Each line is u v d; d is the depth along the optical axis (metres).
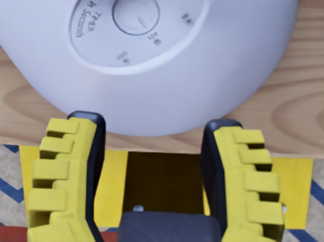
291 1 0.319
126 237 0.156
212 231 0.158
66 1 0.314
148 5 0.312
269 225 0.208
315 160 1.246
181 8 0.309
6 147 1.313
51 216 0.211
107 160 1.282
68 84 0.334
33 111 0.412
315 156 0.402
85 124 0.248
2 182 1.347
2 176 1.341
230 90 0.328
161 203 0.870
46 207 0.213
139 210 0.166
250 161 0.231
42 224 0.215
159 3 0.310
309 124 0.394
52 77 0.335
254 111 0.395
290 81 0.385
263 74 0.331
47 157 0.237
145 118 0.337
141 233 0.157
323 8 0.366
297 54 0.378
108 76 0.325
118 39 0.319
